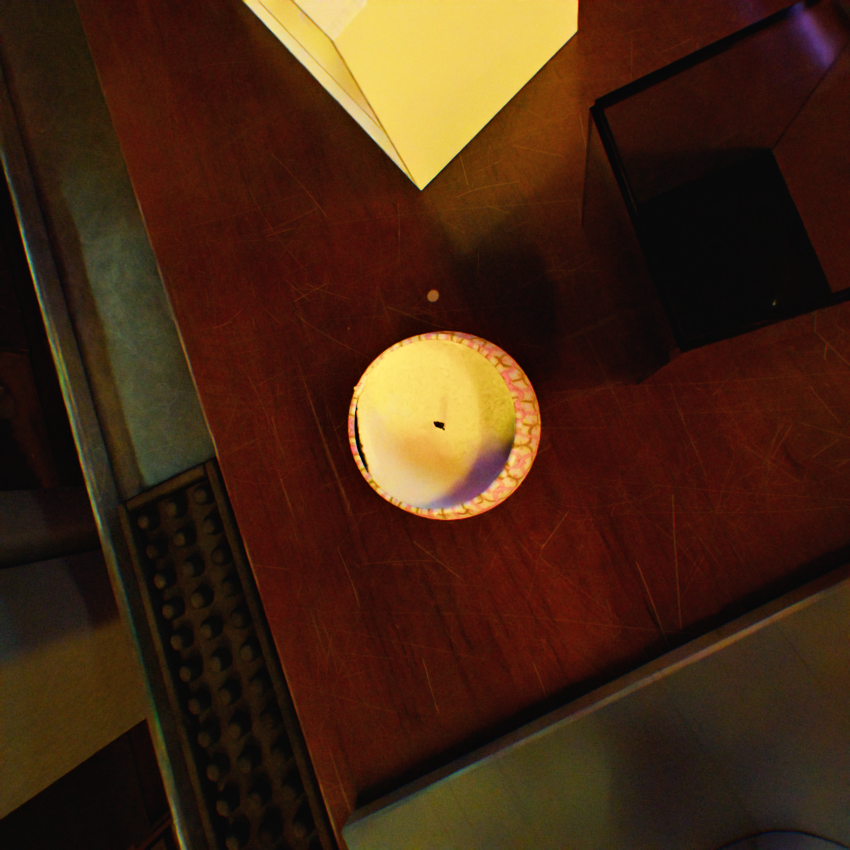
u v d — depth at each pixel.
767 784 0.162
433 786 0.198
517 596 0.204
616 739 0.177
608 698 0.179
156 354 0.307
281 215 0.252
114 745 1.454
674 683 0.172
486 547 0.210
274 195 0.254
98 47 0.302
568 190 0.206
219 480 0.270
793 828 0.159
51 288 0.326
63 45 0.349
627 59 0.201
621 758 0.176
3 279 1.743
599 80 0.205
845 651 0.157
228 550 0.270
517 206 0.213
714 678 0.168
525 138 0.213
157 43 0.286
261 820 0.259
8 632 0.734
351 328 0.236
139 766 1.551
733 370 0.183
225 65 0.269
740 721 0.165
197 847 0.264
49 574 0.883
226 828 0.265
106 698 0.961
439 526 0.217
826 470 0.173
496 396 0.175
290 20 0.203
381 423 0.189
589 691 0.194
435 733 0.213
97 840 1.320
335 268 0.240
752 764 0.163
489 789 0.190
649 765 0.173
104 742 1.040
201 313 0.266
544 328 0.207
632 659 0.189
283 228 0.251
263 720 0.253
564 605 0.198
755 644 0.165
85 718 0.930
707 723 0.168
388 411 0.189
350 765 0.224
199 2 0.277
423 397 0.187
